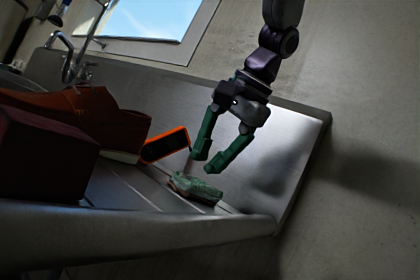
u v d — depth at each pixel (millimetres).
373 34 465
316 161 472
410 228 358
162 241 181
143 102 716
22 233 100
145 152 517
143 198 289
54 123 185
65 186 179
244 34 648
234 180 502
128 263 660
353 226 406
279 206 441
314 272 420
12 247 95
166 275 585
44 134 153
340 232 416
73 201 190
